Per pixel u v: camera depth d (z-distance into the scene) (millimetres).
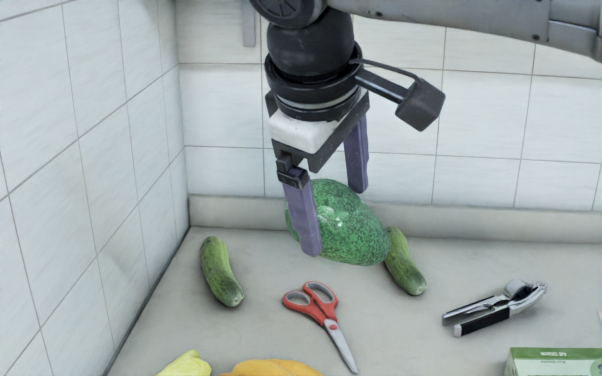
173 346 789
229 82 1010
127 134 794
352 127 466
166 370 697
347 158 541
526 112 980
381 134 1023
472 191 1049
